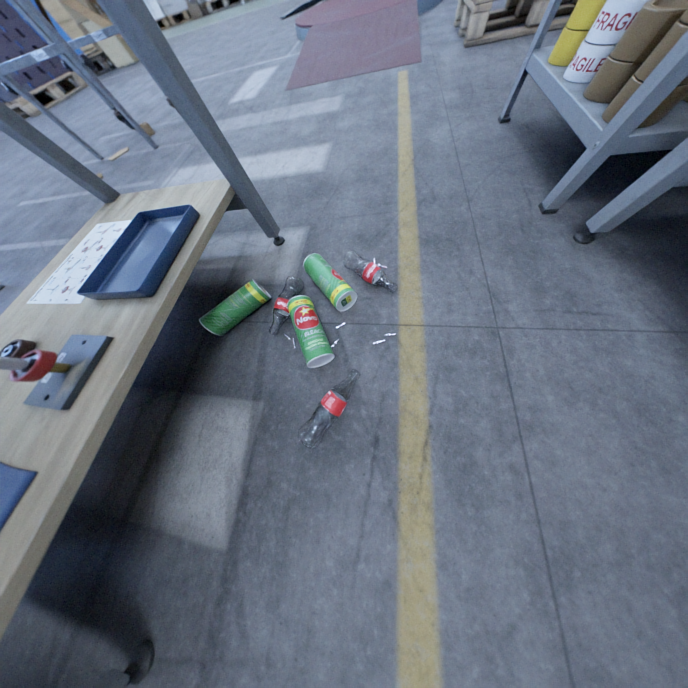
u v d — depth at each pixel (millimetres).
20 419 236
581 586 226
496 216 482
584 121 368
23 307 335
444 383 343
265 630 251
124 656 260
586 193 469
